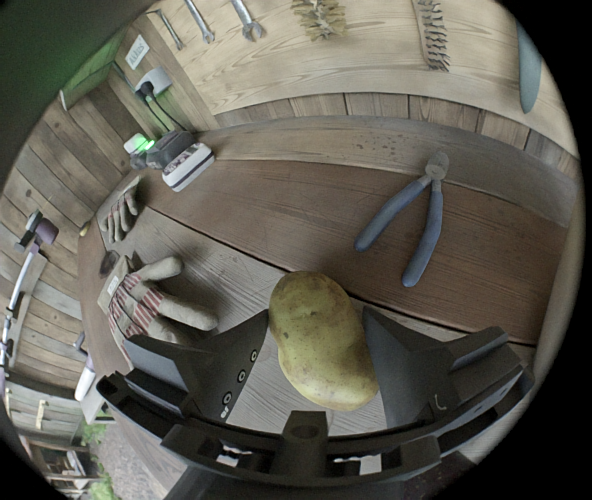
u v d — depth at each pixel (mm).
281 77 277
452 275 90
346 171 206
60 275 579
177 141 464
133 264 279
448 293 85
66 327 586
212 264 207
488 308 54
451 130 159
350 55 181
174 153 464
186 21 223
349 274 138
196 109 496
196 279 203
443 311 81
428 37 74
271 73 279
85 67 297
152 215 351
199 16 202
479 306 61
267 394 103
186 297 193
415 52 115
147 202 407
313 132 288
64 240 590
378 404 66
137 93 427
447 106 148
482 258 77
